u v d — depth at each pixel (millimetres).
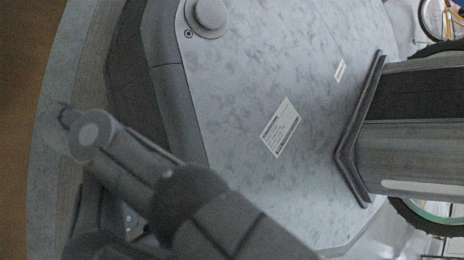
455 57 303
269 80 280
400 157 294
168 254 65
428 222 686
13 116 337
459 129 236
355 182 374
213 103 242
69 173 391
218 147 245
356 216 395
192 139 231
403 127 305
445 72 303
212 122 241
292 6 304
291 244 62
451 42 672
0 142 324
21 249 334
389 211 1092
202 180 73
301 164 310
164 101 224
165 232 69
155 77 222
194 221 65
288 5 300
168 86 221
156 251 65
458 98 260
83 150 84
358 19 405
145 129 282
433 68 325
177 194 70
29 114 353
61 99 382
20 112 344
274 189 286
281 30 292
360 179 362
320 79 332
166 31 215
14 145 338
